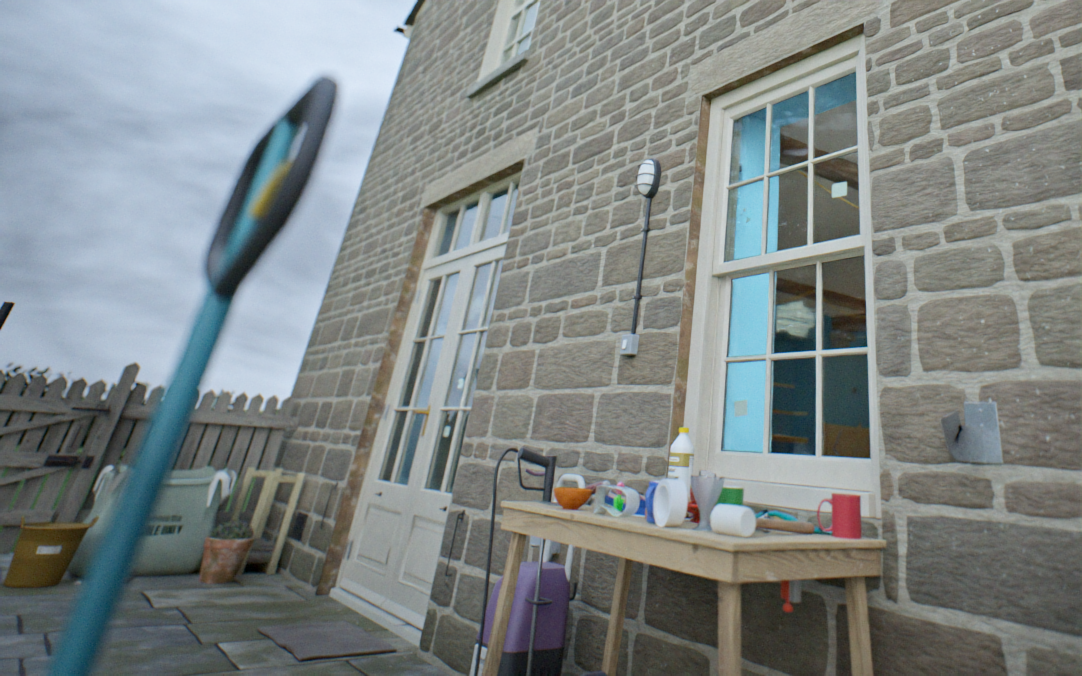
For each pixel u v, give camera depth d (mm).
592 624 2778
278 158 831
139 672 3105
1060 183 2062
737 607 1688
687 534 1813
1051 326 1933
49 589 4458
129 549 645
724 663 1633
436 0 8639
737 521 1822
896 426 2156
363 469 5199
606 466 3069
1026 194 2127
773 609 2227
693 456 2567
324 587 4832
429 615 3654
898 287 2331
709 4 3887
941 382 2106
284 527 5506
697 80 3689
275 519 5915
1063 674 1627
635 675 2531
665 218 3441
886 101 2676
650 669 2491
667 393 2965
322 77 754
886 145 2598
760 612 2256
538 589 2599
